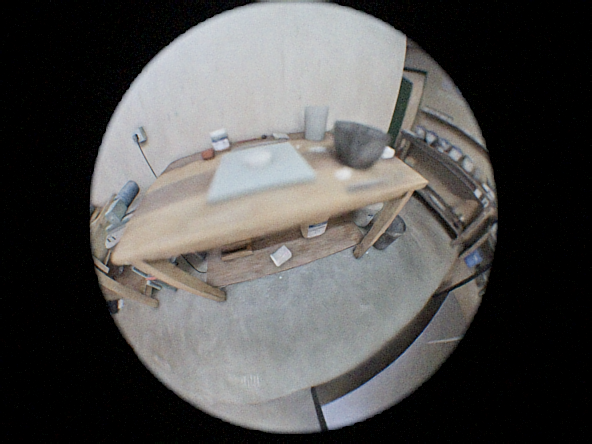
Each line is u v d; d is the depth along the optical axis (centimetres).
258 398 40.5
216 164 49.5
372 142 32.4
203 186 38.7
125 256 19.6
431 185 157.5
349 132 33.9
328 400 39.2
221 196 32.3
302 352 63.7
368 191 35.7
